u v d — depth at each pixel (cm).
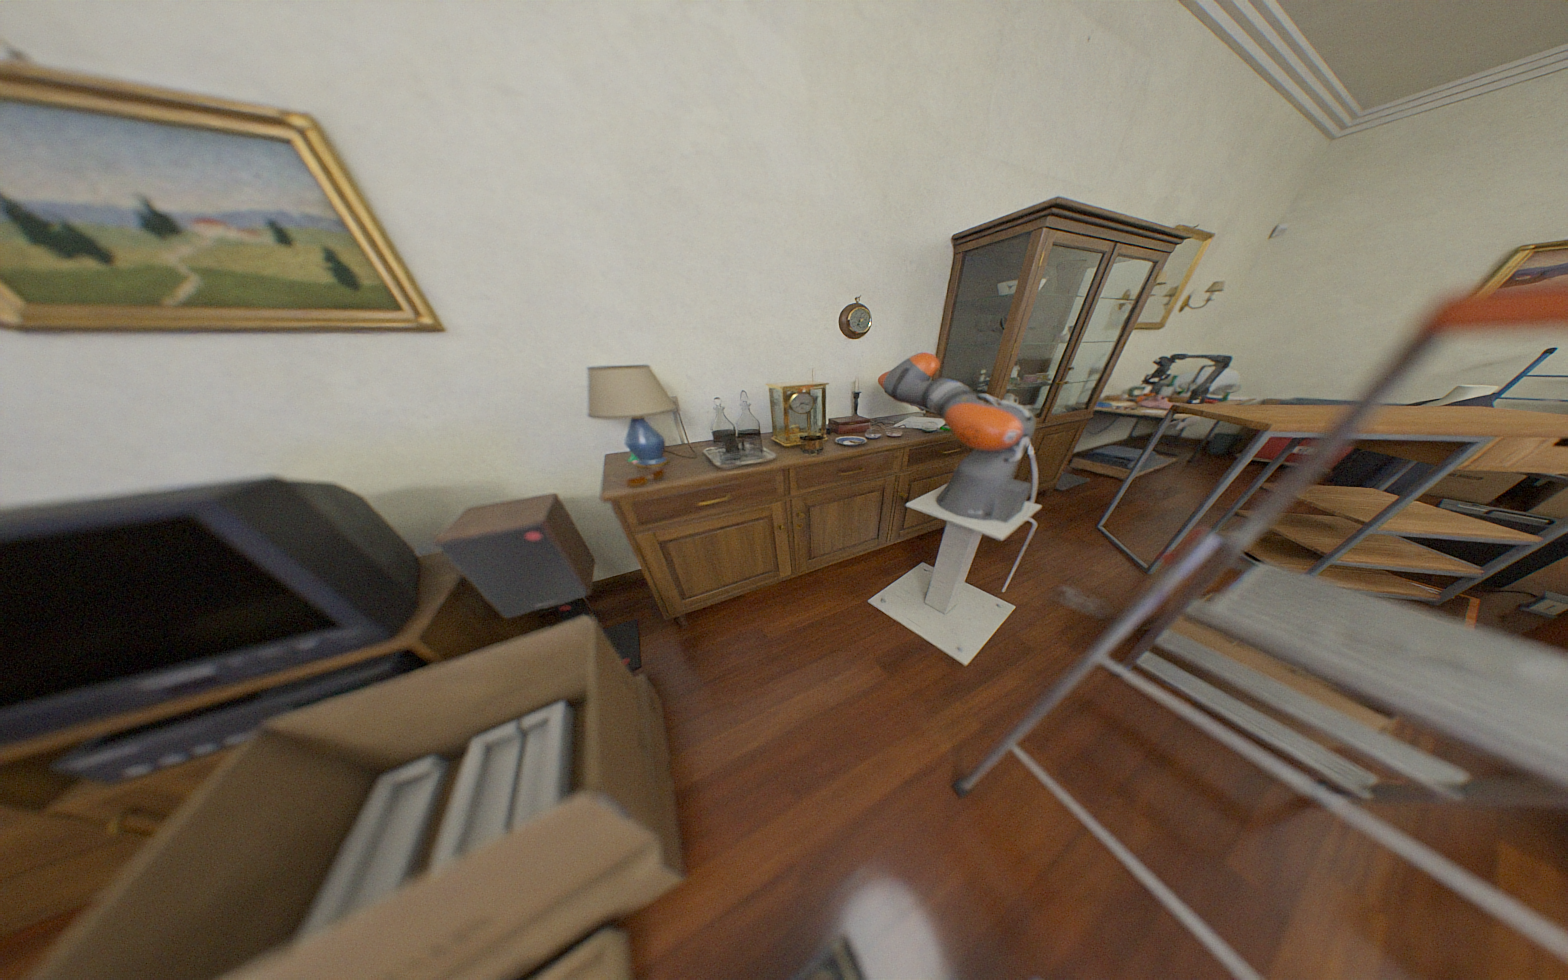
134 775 61.9
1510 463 107.8
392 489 109.1
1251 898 67.8
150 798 64.4
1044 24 125.7
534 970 59.7
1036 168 154.3
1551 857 71.8
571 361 113.2
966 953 62.6
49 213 64.3
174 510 48.3
